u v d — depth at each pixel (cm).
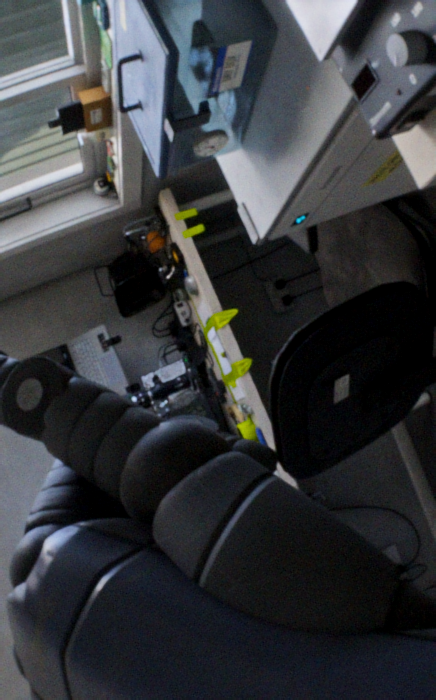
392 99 41.1
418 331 113.1
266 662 6.9
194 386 191.7
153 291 226.4
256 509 8.5
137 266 213.1
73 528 9.6
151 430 10.2
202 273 180.5
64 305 236.2
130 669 7.4
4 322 231.8
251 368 242.0
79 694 8.0
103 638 7.8
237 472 9.3
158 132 74.6
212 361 207.8
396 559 234.7
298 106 65.2
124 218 204.6
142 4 59.1
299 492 9.3
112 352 209.6
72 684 8.0
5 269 201.7
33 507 10.8
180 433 9.9
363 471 240.9
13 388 11.6
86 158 169.8
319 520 8.5
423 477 242.7
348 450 126.0
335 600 7.4
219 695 6.8
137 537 9.2
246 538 8.1
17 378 11.7
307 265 253.0
